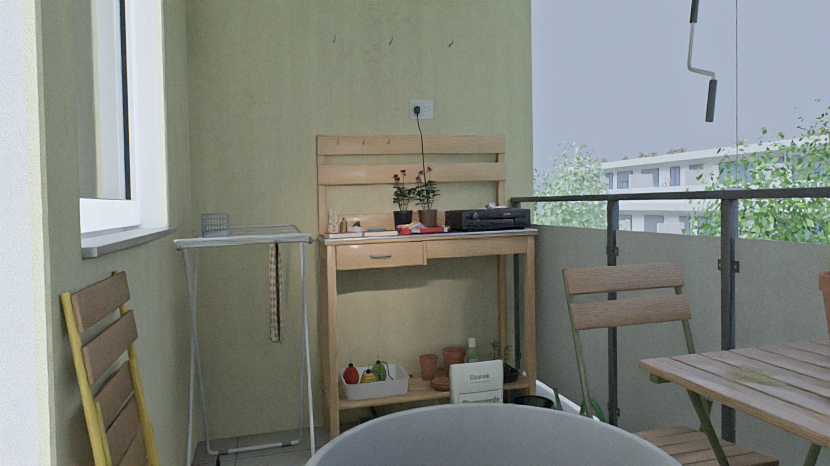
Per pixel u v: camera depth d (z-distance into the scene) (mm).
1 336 1018
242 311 3187
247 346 3198
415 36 3396
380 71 3349
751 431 1859
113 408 1257
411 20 3388
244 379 3198
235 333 3181
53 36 1082
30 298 1028
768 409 926
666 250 2229
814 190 1604
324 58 3267
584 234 2794
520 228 3143
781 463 1753
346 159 3311
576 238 2866
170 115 2474
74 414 1148
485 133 3520
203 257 3130
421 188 3267
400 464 1003
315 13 3249
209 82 3117
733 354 1244
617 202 2551
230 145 3151
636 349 2425
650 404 2345
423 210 3234
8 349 1021
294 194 3243
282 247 3233
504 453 1030
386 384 2999
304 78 3242
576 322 1618
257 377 3216
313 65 3253
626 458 888
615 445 908
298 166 3245
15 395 1025
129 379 1420
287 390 3258
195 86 3100
